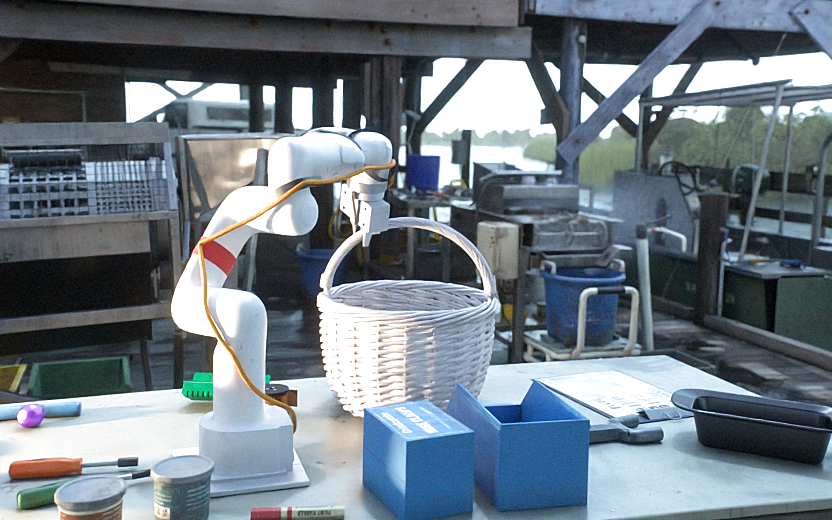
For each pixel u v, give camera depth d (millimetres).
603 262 4959
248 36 6720
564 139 7986
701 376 2071
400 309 1931
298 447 1552
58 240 3255
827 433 1532
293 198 1458
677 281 7246
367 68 7115
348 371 1650
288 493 1363
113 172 3507
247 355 1392
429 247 6562
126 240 3326
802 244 8450
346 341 1641
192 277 1462
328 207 9449
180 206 3481
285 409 1409
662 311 7061
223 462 1387
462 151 10655
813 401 4861
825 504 1422
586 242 5316
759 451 1578
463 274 6356
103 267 3382
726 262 6739
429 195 6547
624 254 7942
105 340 3917
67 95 8528
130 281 3517
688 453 1579
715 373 5324
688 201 7983
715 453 1585
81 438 1593
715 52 11579
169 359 5354
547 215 5366
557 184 5529
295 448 1547
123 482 1215
